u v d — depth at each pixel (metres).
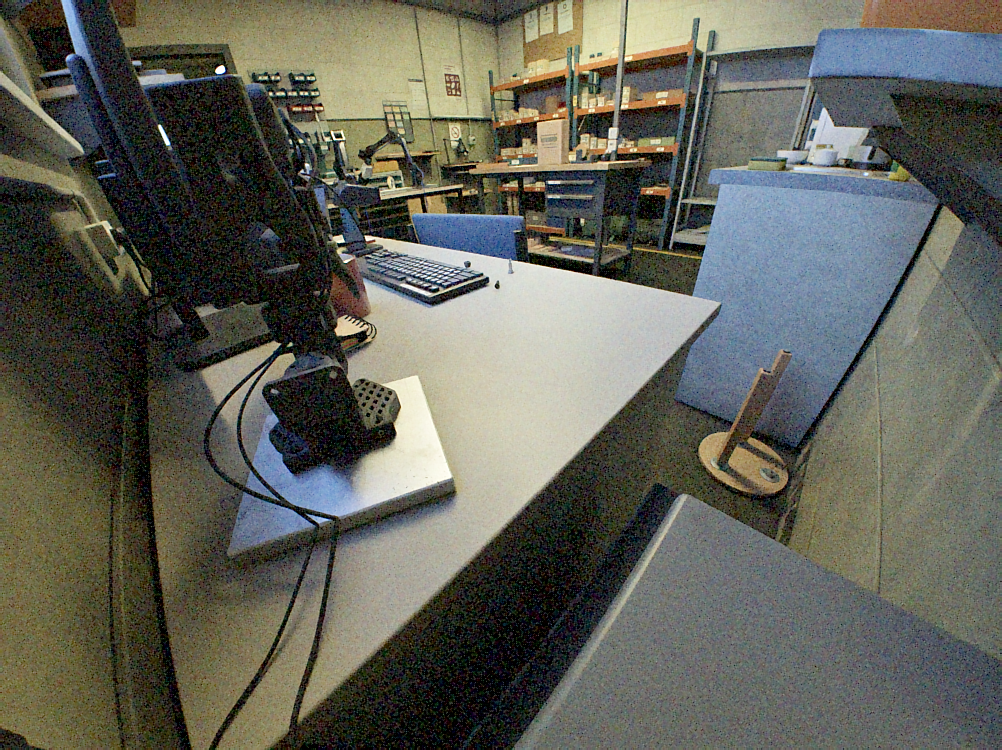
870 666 0.114
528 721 0.228
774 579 0.148
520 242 0.814
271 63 2.651
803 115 2.524
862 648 0.120
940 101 0.134
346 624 0.171
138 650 0.162
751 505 0.994
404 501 0.224
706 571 0.155
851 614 0.131
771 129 2.768
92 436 0.250
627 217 3.874
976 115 0.126
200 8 2.148
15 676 0.088
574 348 0.403
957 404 0.354
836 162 1.485
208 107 0.161
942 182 0.282
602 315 0.478
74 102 0.655
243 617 0.174
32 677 0.095
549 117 3.685
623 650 0.132
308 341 0.253
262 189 0.195
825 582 0.144
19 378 0.190
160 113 0.151
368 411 0.273
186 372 0.422
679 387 1.403
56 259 0.359
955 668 0.104
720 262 1.064
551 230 4.457
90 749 0.097
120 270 0.726
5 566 0.113
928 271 0.615
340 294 0.489
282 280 0.239
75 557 0.159
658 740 0.107
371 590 0.186
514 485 0.242
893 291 0.786
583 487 0.382
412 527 0.219
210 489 0.253
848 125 0.328
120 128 0.216
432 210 4.295
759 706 0.111
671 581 0.153
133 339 0.534
